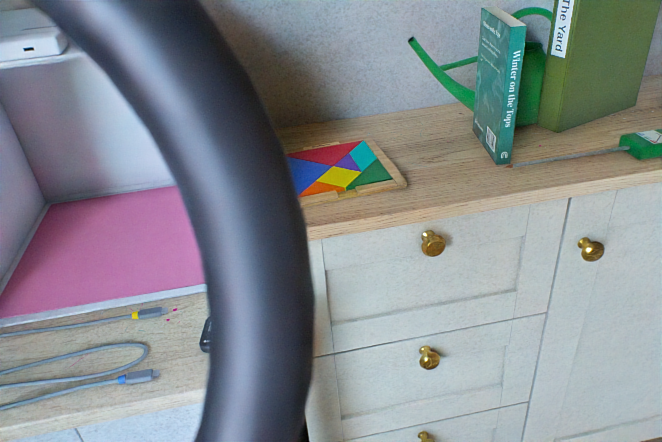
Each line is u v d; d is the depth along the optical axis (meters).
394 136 0.876
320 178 0.750
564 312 0.854
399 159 0.804
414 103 0.987
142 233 0.747
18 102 0.760
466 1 0.904
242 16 0.851
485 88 0.781
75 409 0.501
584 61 0.791
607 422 1.072
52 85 0.757
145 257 0.697
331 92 0.946
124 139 0.818
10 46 0.461
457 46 0.944
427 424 0.950
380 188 0.720
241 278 0.129
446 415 0.946
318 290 0.734
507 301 0.816
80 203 0.836
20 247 0.741
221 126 0.121
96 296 0.635
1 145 0.734
